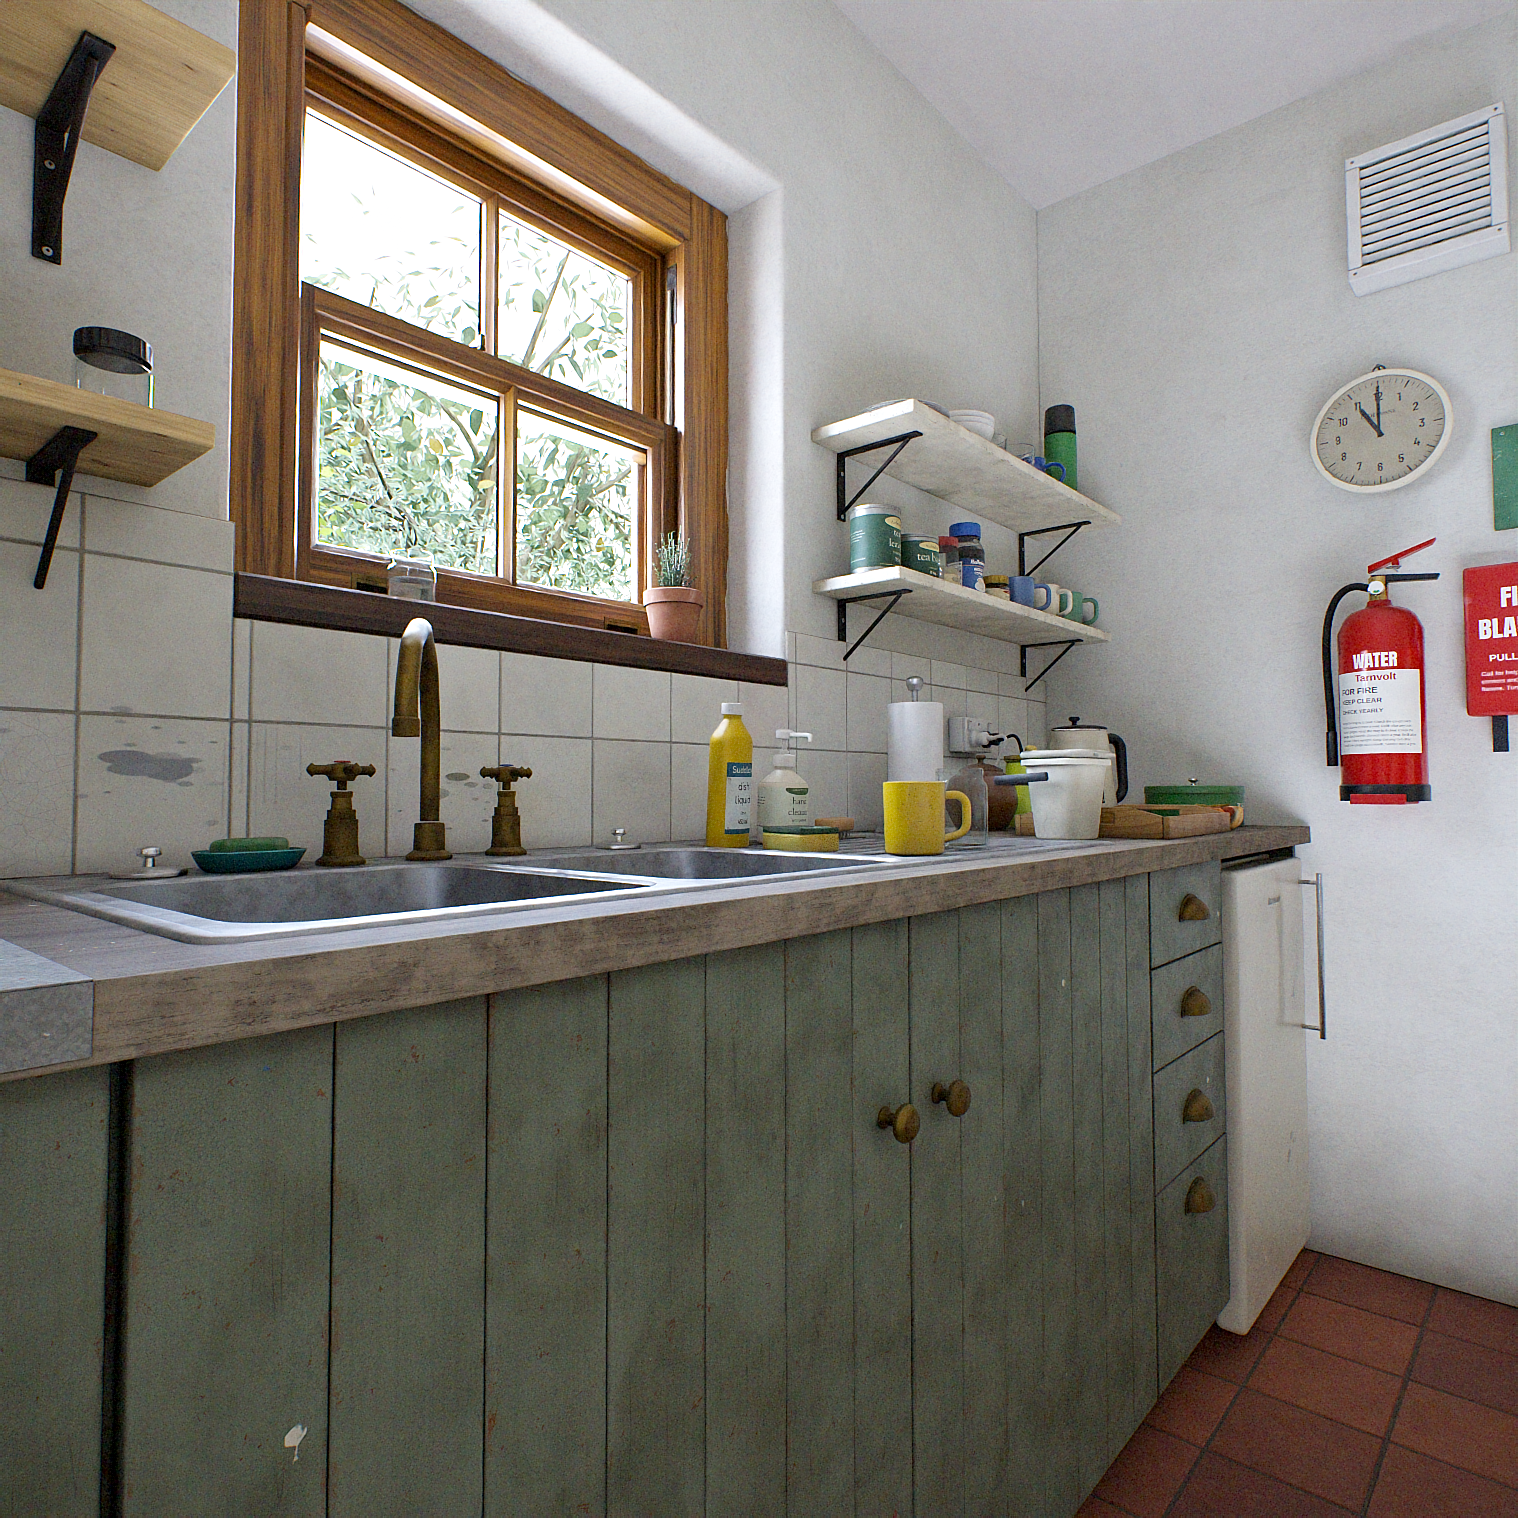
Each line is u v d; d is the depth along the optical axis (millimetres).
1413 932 1936
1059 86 2075
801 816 1425
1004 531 2335
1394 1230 1943
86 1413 414
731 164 1660
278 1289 474
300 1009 457
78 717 892
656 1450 657
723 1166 714
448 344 1374
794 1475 765
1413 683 1827
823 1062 809
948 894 912
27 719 862
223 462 1000
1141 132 2222
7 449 838
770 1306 749
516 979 548
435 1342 536
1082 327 2429
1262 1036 1765
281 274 1177
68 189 904
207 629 976
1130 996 1334
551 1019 601
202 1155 450
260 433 1153
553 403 1518
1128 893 1339
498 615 1238
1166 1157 1424
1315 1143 2040
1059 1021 1159
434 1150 539
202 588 973
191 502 975
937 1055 946
